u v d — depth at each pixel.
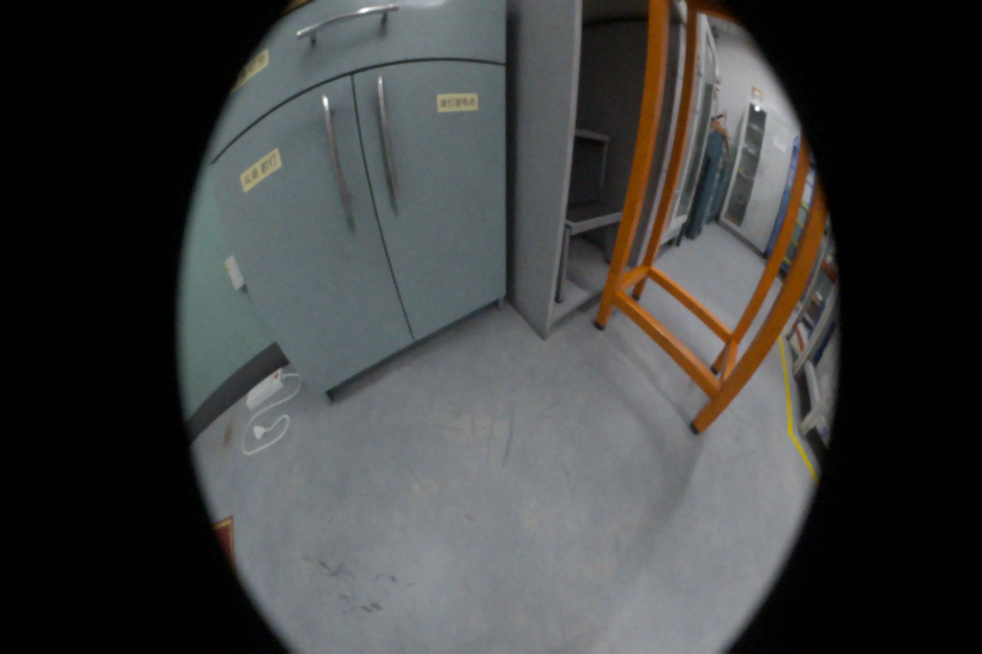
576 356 0.584
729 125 1.521
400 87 0.246
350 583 0.218
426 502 0.345
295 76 0.123
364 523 0.299
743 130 1.222
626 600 0.221
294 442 0.367
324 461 0.359
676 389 0.496
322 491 0.315
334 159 0.217
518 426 0.455
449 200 0.411
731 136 1.572
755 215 1.523
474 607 0.236
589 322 0.677
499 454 0.415
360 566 0.245
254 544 0.157
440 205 0.405
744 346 0.589
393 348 0.496
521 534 0.317
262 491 0.253
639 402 0.481
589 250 0.878
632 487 0.353
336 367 0.410
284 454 0.338
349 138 0.239
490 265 0.566
